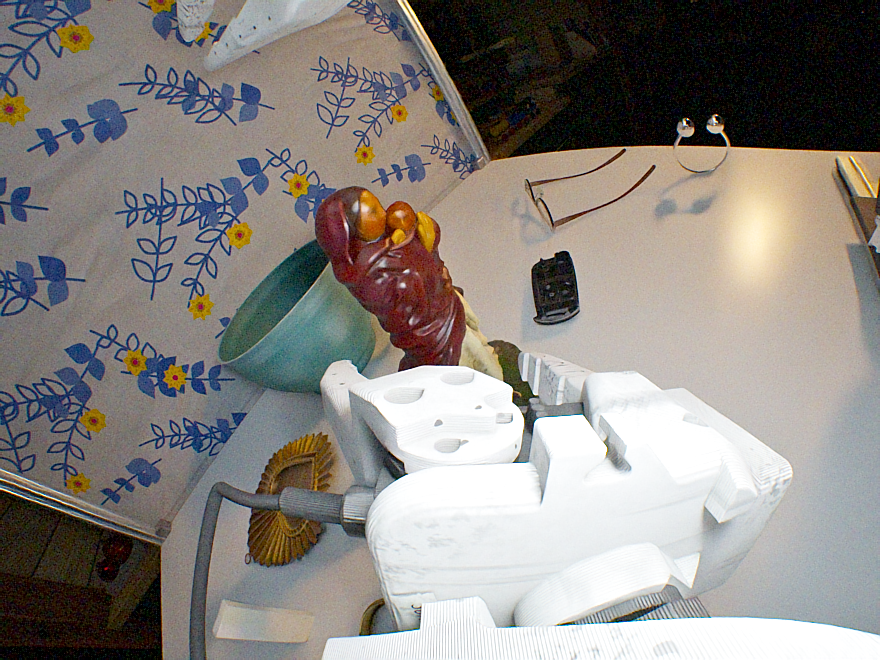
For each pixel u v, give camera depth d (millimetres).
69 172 155
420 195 473
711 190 225
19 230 134
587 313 214
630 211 263
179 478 290
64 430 184
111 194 191
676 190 249
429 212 489
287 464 246
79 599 278
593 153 381
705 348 150
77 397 194
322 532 189
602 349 189
